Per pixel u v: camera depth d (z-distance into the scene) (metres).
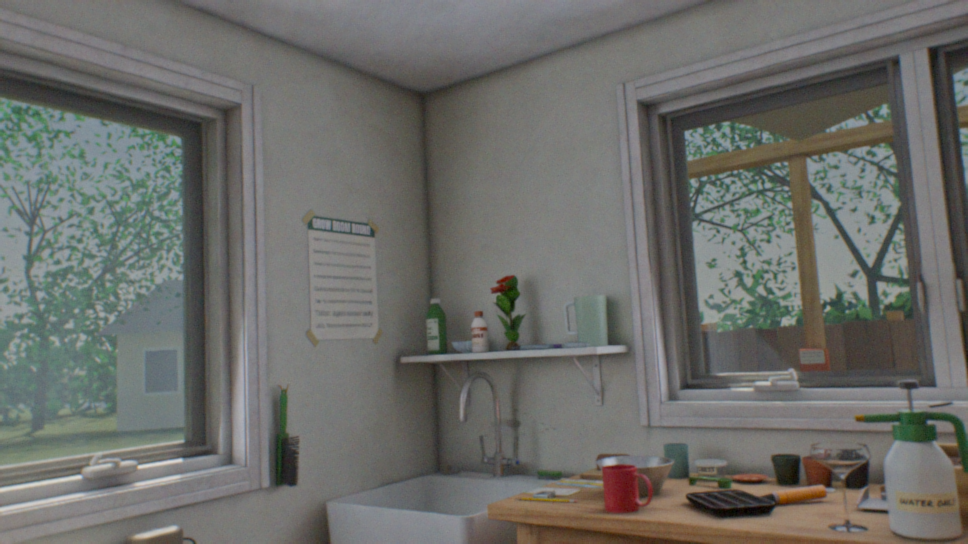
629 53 2.420
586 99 2.505
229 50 2.227
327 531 2.335
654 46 2.370
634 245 2.355
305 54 2.467
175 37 2.087
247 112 2.242
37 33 1.782
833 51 2.057
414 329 2.758
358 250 2.565
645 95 2.367
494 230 2.701
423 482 2.624
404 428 2.661
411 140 2.857
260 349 2.182
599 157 2.464
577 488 2.043
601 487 2.034
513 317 2.632
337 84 2.571
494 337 2.676
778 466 1.958
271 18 2.227
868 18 1.994
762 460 2.109
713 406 2.187
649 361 2.311
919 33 1.968
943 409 1.853
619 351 2.305
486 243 2.719
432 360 2.555
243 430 2.134
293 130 2.392
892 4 1.979
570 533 1.815
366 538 2.151
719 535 1.543
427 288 2.842
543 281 2.567
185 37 2.112
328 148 2.506
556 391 2.513
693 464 2.224
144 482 1.914
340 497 2.317
